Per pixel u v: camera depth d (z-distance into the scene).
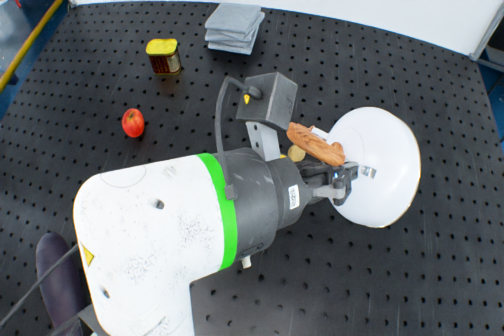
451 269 0.617
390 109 0.841
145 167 0.256
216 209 0.254
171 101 0.876
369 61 0.933
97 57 0.992
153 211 0.227
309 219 0.699
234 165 0.286
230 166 0.283
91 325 0.237
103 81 0.932
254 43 0.978
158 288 0.231
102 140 0.822
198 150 0.795
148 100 0.882
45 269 0.528
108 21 1.091
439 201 0.701
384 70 0.914
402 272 0.627
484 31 0.861
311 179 0.344
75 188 0.752
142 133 0.827
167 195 0.238
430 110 0.838
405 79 0.896
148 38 1.017
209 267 0.262
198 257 0.247
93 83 0.932
